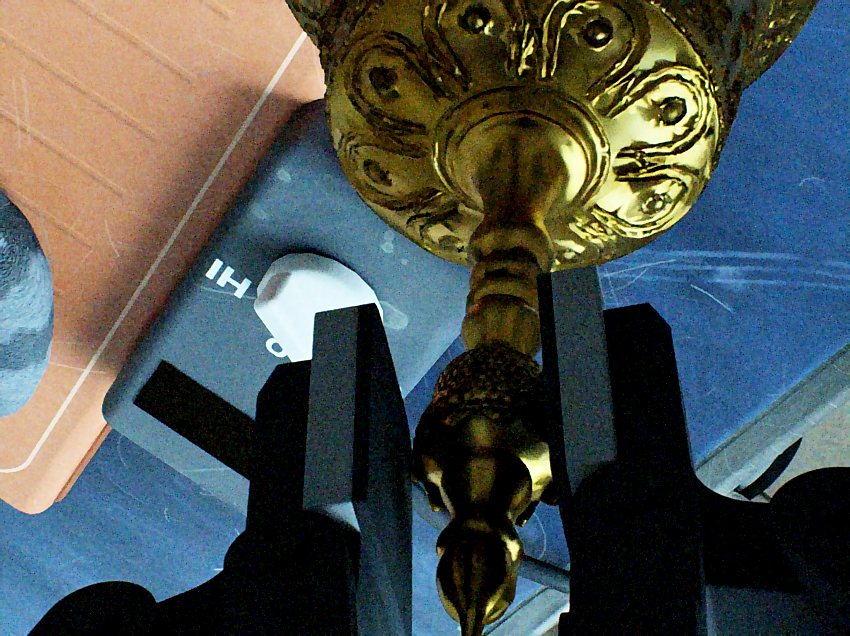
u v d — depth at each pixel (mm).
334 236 547
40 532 735
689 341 574
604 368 251
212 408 606
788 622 227
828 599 220
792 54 505
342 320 268
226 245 564
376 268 549
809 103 512
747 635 230
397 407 276
